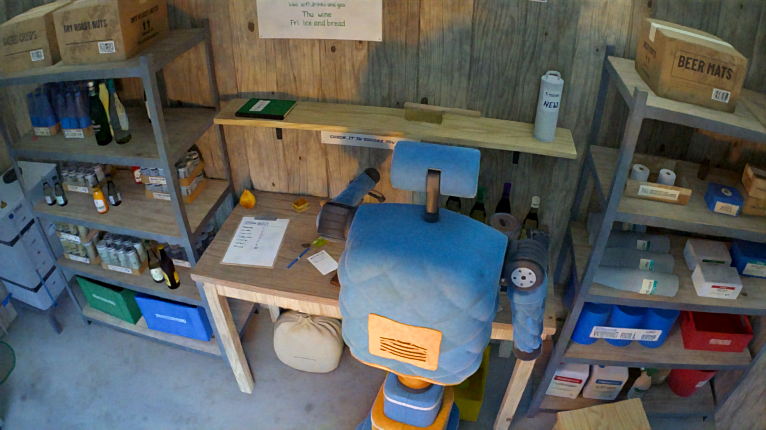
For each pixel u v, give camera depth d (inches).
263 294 74.10
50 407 84.60
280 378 97.34
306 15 69.79
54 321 99.68
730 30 55.79
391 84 74.37
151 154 69.67
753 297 64.80
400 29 68.76
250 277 72.77
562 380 85.07
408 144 45.32
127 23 59.99
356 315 48.70
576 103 69.79
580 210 80.76
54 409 84.41
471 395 93.58
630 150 53.33
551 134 67.88
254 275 73.13
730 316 80.01
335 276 72.27
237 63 76.72
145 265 92.69
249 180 90.89
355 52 72.25
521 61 68.00
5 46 63.49
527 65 68.08
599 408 70.85
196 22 73.20
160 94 82.93
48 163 100.21
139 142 72.97
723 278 64.53
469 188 44.13
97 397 88.94
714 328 78.04
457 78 71.68
